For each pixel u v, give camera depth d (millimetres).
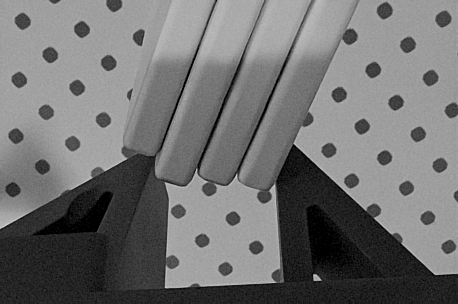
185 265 343
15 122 324
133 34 313
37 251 85
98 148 327
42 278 82
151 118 116
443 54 314
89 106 321
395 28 311
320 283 78
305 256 110
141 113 116
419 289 77
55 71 317
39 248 85
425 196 332
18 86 319
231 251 341
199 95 113
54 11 310
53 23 311
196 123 115
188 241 339
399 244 110
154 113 116
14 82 319
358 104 321
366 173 330
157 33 114
